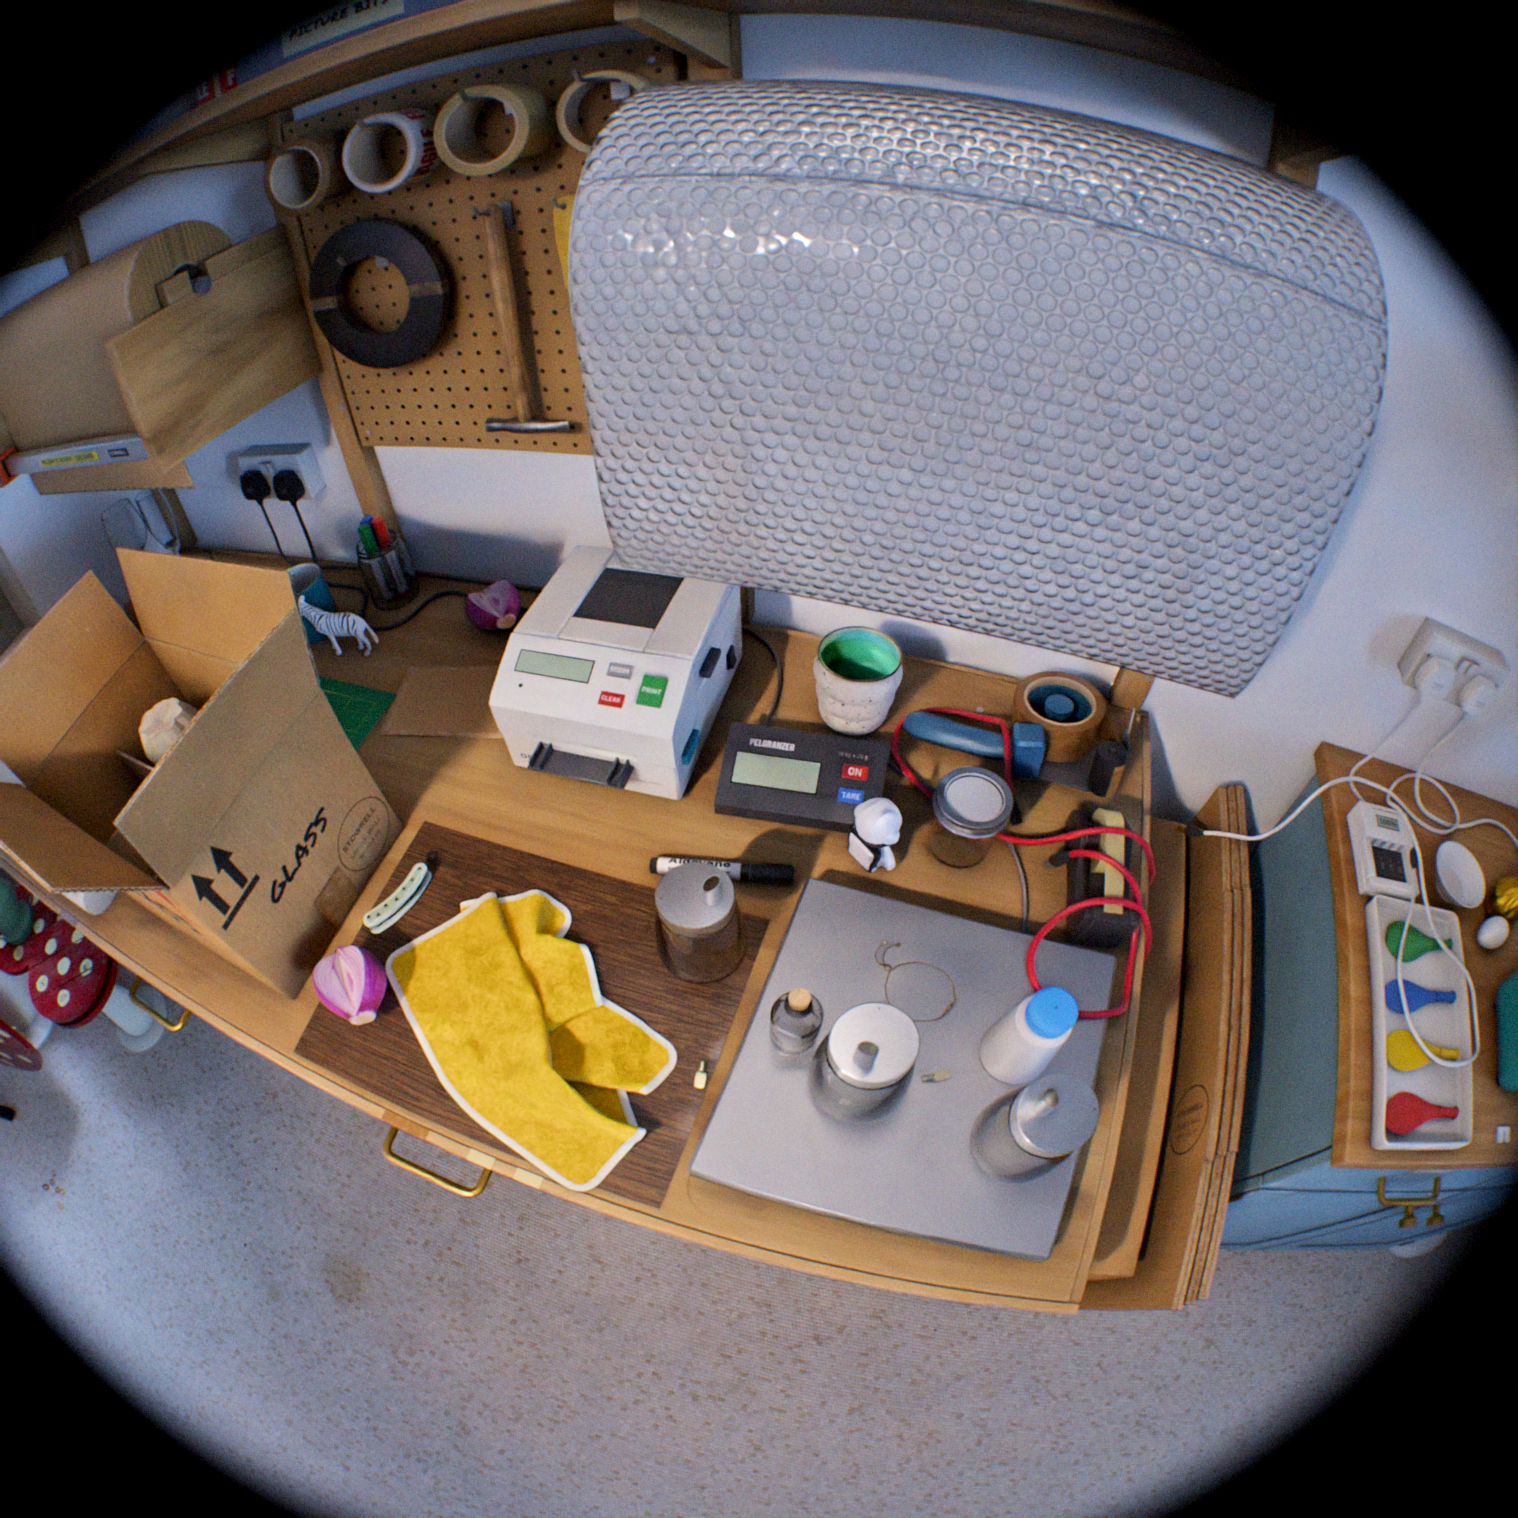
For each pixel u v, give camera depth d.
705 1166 0.568
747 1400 1.063
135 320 0.543
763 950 0.724
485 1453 0.963
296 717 0.615
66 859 0.454
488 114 0.513
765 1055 0.627
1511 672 0.618
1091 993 0.644
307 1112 1.414
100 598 0.647
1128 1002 0.669
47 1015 1.182
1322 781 0.815
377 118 0.476
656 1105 0.632
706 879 0.624
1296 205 0.253
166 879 0.499
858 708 0.825
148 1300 1.061
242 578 0.581
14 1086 1.341
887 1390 1.062
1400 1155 0.499
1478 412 0.436
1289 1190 0.654
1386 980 0.621
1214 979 0.762
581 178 0.339
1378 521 0.592
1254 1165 0.694
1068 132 0.281
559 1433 1.007
